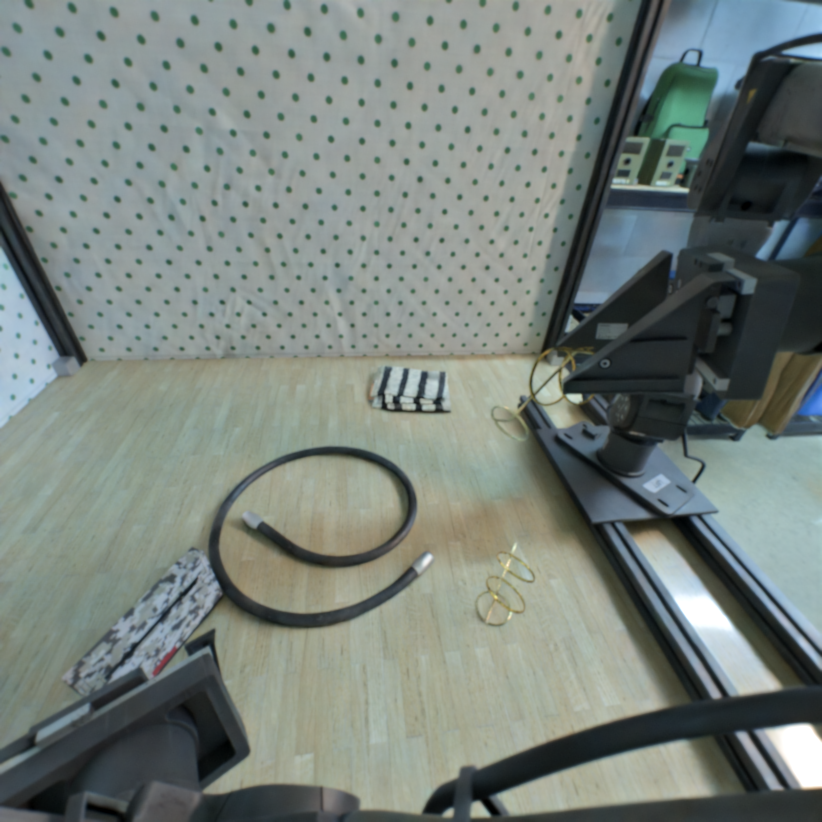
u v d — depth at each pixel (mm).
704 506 535
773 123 327
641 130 1672
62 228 664
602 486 554
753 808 75
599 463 578
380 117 634
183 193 658
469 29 586
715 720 85
